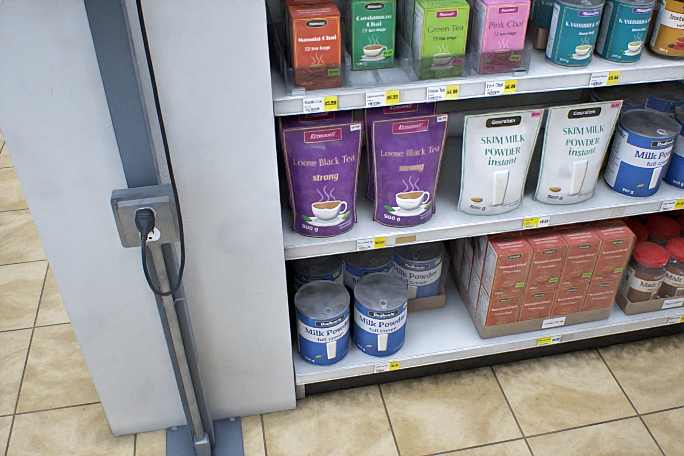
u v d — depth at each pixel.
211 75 1.069
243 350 1.473
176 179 1.175
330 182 1.326
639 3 1.204
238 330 1.432
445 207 1.487
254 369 1.519
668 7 1.251
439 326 1.678
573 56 1.249
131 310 1.340
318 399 1.660
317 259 1.633
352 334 1.658
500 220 1.450
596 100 1.559
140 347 1.407
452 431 1.582
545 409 1.630
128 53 0.944
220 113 1.113
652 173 1.469
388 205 1.397
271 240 1.300
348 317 1.537
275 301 1.401
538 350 1.738
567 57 1.253
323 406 1.643
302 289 1.553
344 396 1.667
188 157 1.152
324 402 1.652
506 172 1.394
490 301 1.566
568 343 1.745
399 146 1.325
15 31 0.966
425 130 1.327
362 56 1.232
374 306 1.507
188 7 0.996
